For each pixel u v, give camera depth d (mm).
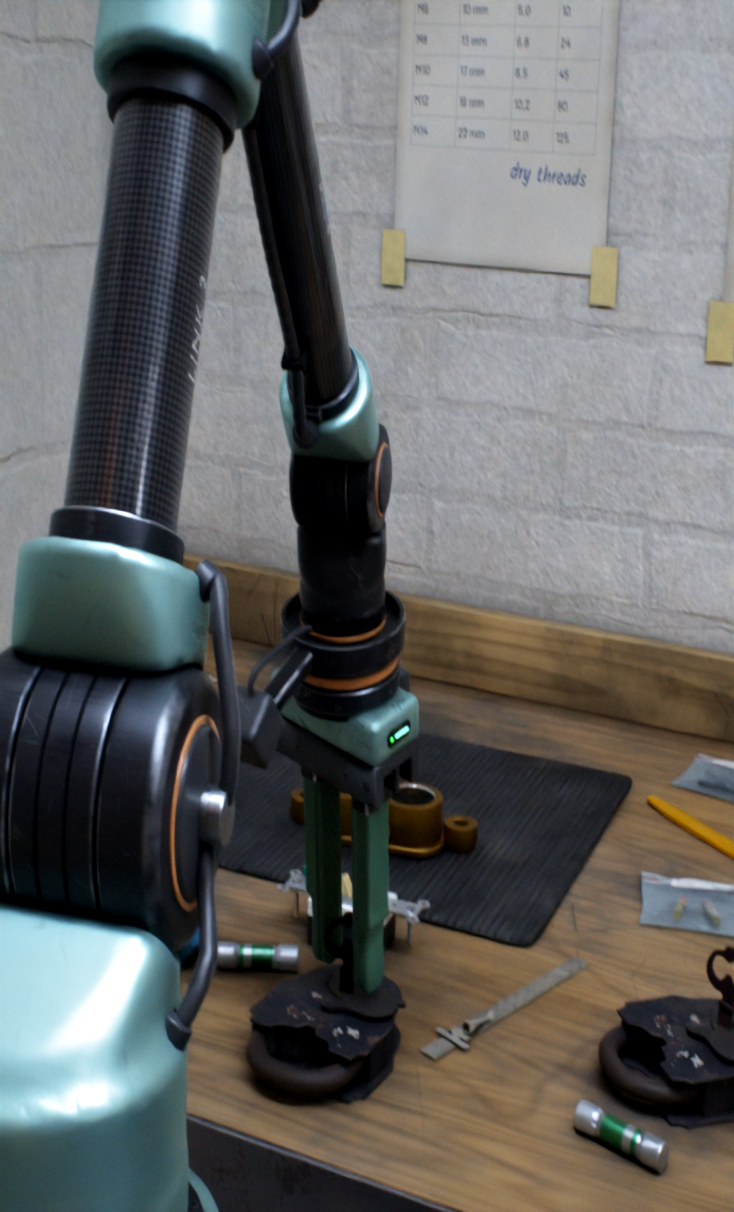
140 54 516
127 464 499
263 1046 872
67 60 1469
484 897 1078
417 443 1481
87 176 1519
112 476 498
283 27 531
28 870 483
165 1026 480
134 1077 461
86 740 479
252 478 1566
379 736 815
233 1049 902
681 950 1031
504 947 1025
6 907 489
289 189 658
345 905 1006
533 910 1064
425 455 1479
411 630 1495
